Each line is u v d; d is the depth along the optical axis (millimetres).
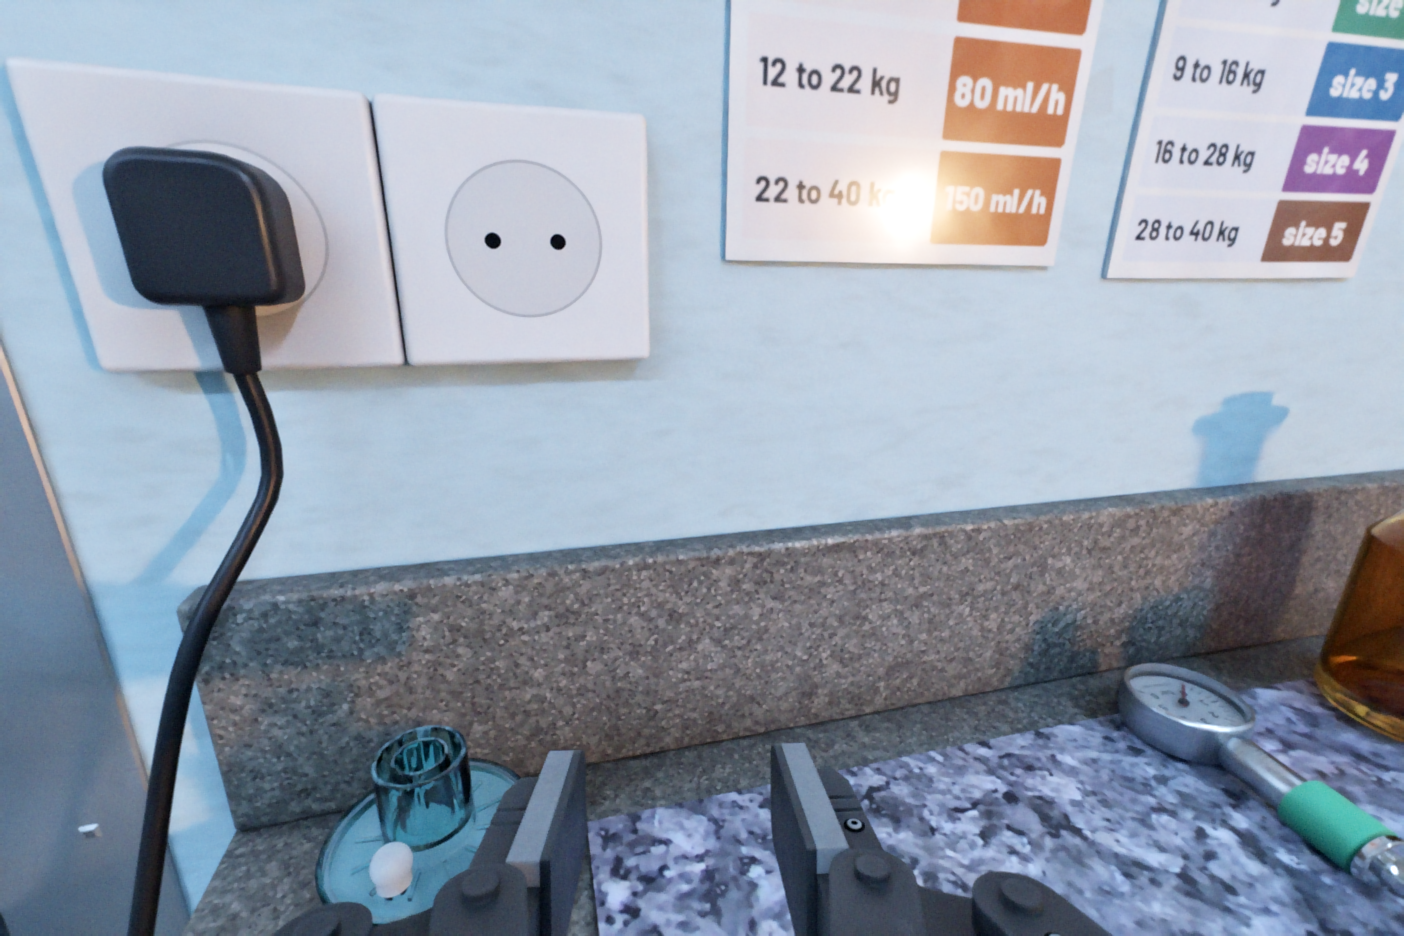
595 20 212
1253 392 343
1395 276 342
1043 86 257
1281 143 295
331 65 198
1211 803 267
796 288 259
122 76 178
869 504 300
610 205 220
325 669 237
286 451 228
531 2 206
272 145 190
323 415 227
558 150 210
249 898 225
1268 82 283
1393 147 312
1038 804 264
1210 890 231
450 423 239
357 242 203
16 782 237
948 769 281
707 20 221
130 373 209
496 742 266
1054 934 80
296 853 241
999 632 323
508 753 269
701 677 283
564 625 257
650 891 225
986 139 257
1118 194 284
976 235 269
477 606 245
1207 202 294
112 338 195
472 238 211
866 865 91
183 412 216
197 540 229
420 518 247
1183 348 321
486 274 216
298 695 237
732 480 278
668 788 272
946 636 314
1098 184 280
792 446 280
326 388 225
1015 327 291
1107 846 246
